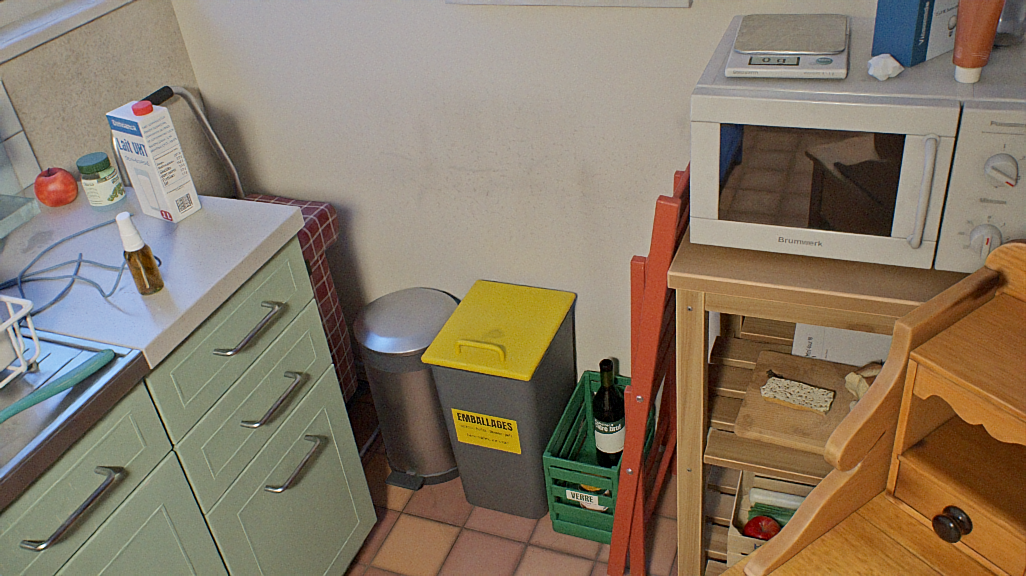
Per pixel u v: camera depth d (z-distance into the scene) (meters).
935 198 1.199
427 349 1.897
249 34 1.983
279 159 2.159
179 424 1.359
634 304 1.490
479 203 2.008
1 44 1.638
